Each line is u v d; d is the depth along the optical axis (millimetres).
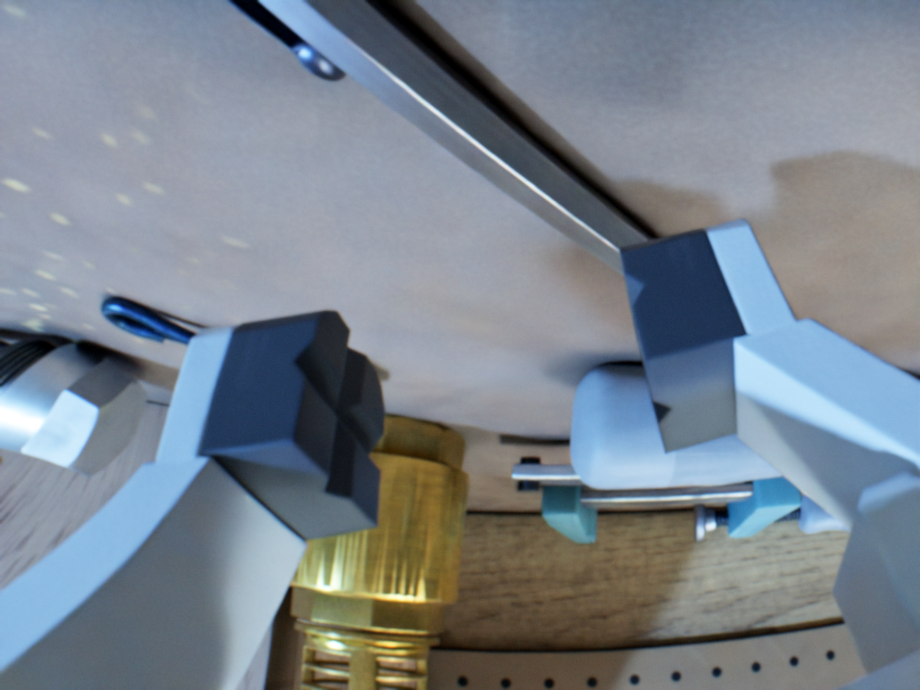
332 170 86
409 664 228
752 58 81
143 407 141
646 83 82
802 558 381
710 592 350
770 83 85
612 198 101
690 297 57
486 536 330
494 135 77
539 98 81
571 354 151
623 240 99
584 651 302
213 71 68
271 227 95
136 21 59
